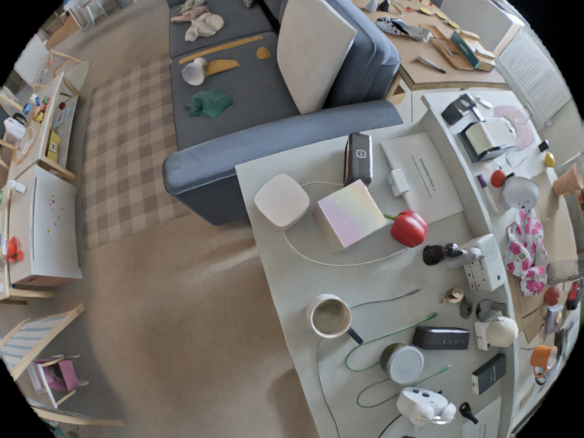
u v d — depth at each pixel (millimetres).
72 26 2165
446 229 543
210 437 1026
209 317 1198
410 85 684
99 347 1139
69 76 1706
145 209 1336
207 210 947
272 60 1026
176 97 1001
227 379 1119
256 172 581
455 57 699
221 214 1050
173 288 1233
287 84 894
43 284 1055
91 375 1087
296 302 511
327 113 760
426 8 803
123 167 1407
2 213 851
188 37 1075
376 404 450
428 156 578
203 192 783
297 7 627
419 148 583
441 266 522
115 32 1860
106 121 1510
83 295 1214
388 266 526
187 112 965
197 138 929
